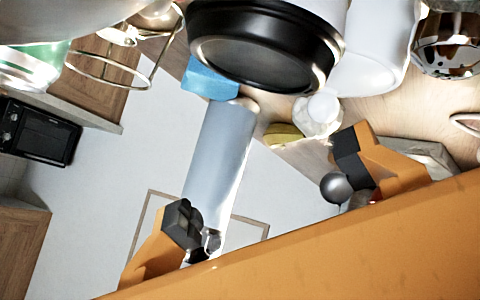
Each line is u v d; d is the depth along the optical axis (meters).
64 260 2.125
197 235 0.184
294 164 1.182
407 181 0.120
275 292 0.111
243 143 0.612
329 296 0.102
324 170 1.131
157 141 2.049
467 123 0.472
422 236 0.098
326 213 1.606
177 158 1.973
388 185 0.123
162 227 0.179
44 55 0.288
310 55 0.147
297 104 0.528
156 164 2.018
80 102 1.931
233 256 0.130
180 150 1.976
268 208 1.714
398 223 0.104
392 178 0.124
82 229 2.123
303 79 0.169
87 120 1.934
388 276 0.096
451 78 0.174
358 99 0.498
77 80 1.894
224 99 0.570
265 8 0.141
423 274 0.092
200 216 0.193
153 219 1.935
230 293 0.120
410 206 0.105
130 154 2.104
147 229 1.936
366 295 0.096
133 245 1.943
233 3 0.144
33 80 0.291
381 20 0.238
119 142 2.156
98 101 2.030
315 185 1.652
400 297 0.092
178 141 1.994
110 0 0.078
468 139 0.526
